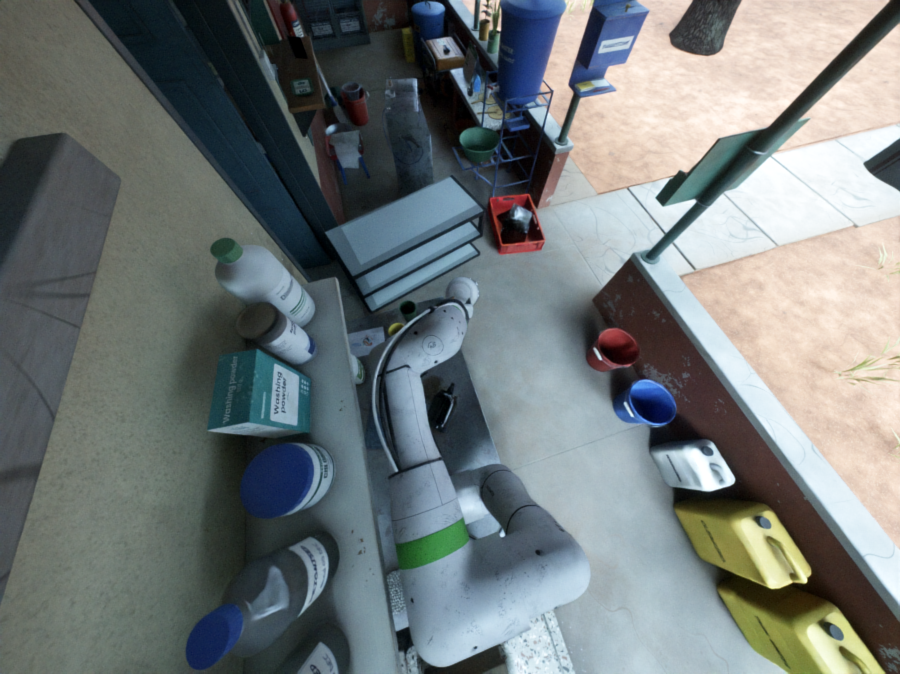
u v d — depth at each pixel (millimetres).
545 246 2492
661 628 1434
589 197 2752
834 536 1167
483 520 974
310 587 350
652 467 1743
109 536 293
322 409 543
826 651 1119
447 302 579
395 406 530
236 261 451
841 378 1894
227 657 380
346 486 488
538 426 1847
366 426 1106
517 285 2318
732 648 1404
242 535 458
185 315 468
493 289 2302
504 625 384
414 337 543
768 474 1342
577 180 2854
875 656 1153
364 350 1242
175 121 585
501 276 2356
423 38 3484
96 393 316
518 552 433
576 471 1734
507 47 1768
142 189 455
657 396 1761
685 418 1704
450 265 2348
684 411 1697
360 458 506
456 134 3186
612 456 1770
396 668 394
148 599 311
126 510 313
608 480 1713
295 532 460
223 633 256
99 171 340
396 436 512
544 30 1658
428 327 533
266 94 1364
